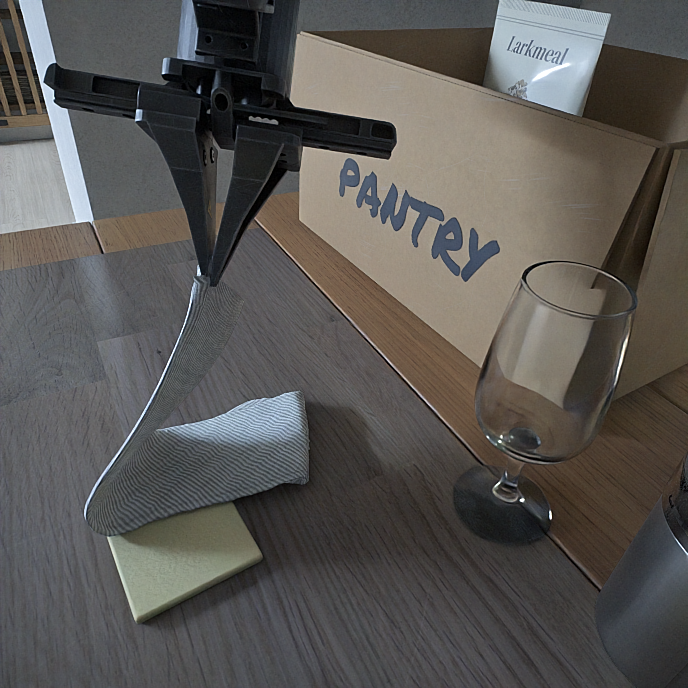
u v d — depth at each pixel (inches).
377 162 18.16
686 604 8.55
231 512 12.28
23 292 19.54
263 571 11.42
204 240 10.82
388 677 9.89
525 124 13.13
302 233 24.72
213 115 10.19
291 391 16.01
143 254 22.29
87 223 24.40
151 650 10.05
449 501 13.12
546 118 12.63
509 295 15.44
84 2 32.18
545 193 12.97
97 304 19.17
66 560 11.39
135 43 34.52
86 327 18.04
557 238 12.89
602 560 12.07
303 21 38.60
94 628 10.32
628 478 14.02
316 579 11.34
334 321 19.08
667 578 8.78
